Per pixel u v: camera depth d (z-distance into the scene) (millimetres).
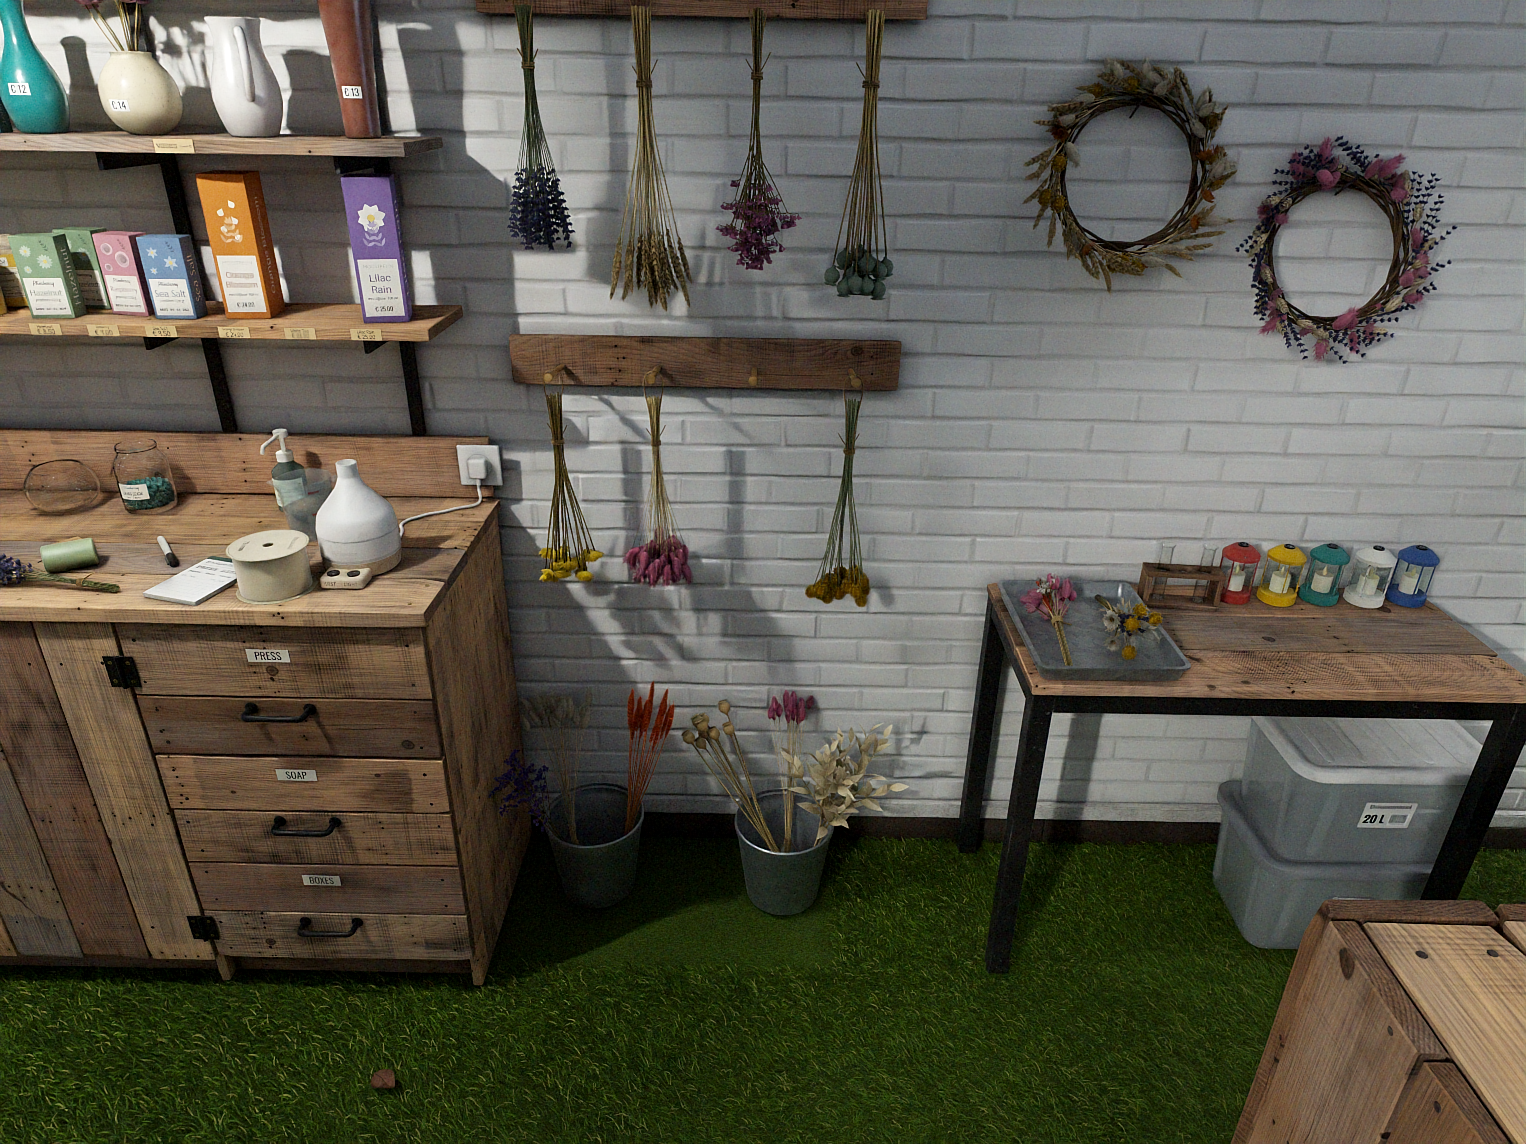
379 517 1661
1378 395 1931
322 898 1865
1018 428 1965
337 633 1609
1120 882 2300
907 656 2198
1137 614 1743
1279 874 1981
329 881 1842
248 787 1749
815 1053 1879
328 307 1809
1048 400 1940
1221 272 1830
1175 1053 1880
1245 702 1741
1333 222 1791
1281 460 1989
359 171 1770
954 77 1691
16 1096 1776
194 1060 1832
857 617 2159
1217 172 1679
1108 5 1642
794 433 1974
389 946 1916
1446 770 1872
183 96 1716
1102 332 1881
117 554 1752
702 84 1701
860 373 1890
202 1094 1785
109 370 1932
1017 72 1687
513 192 1676
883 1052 1883
